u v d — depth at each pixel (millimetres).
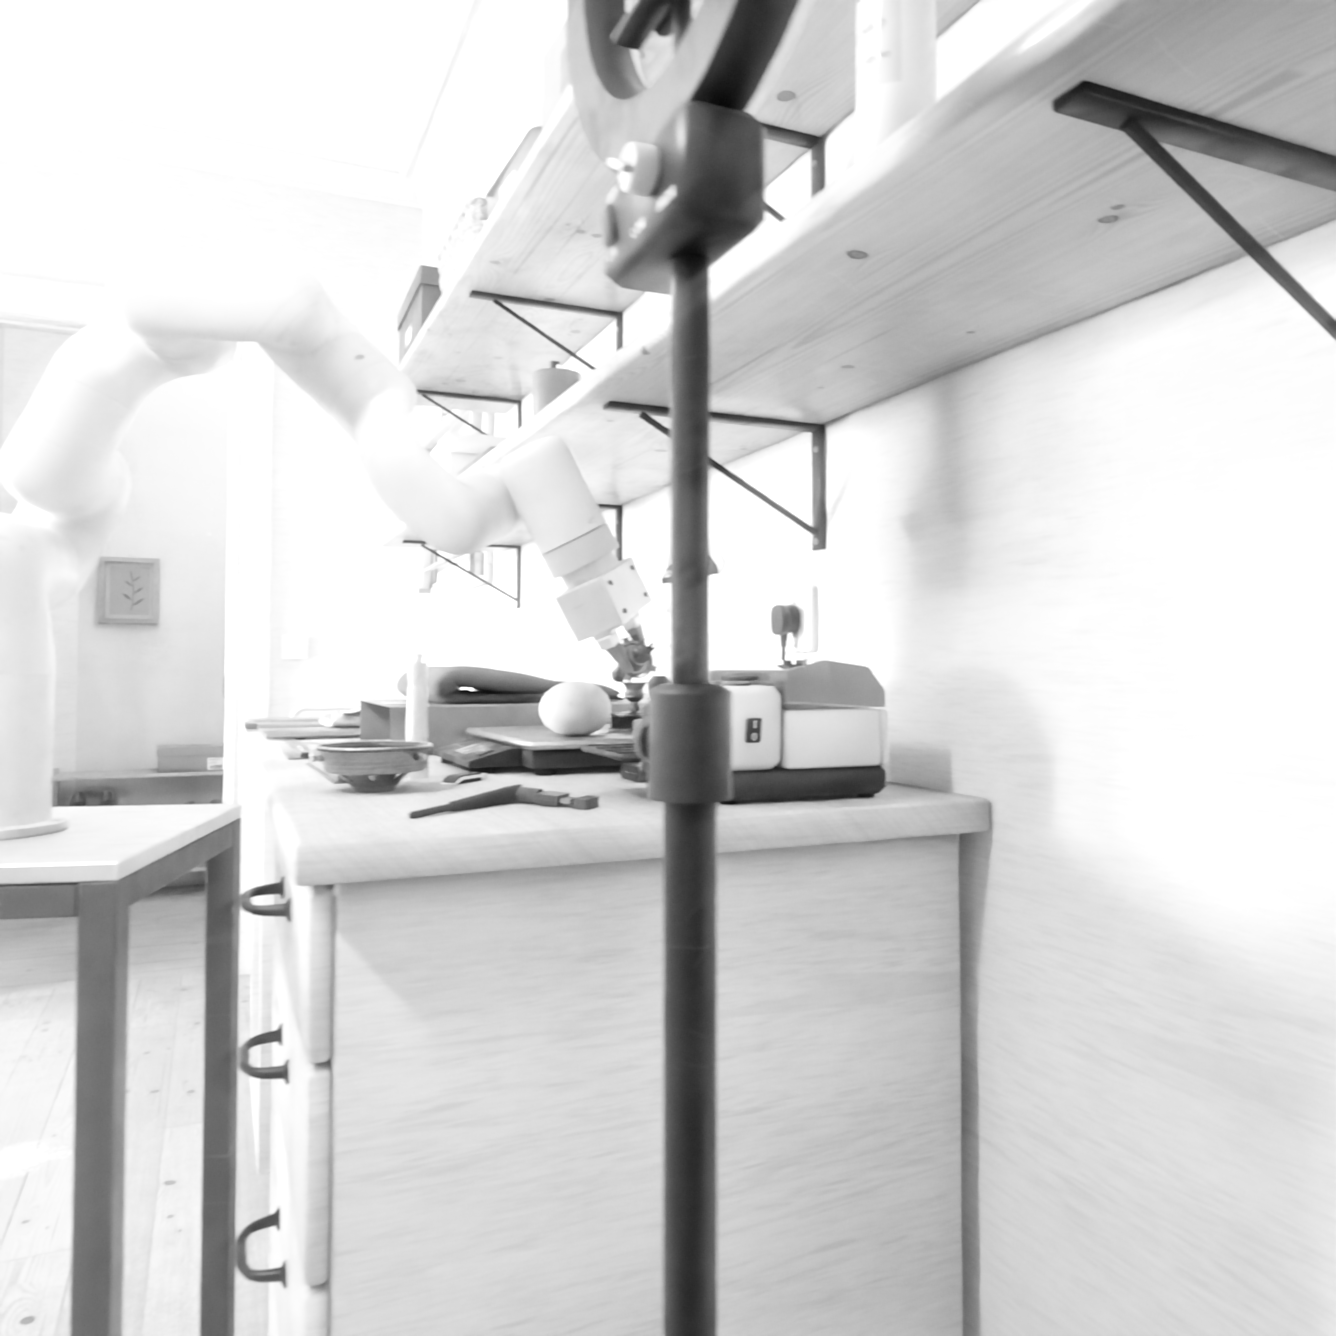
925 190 633
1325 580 680
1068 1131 877
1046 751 906
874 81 705
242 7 2722
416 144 3411
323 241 3608
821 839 891
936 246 717
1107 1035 841
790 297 816
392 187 3680
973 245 716
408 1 2697
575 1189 815
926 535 1064
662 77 493
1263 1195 715
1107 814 844
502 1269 789
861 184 636
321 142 3422
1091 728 860
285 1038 944
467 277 1704
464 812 874
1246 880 729
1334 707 674
